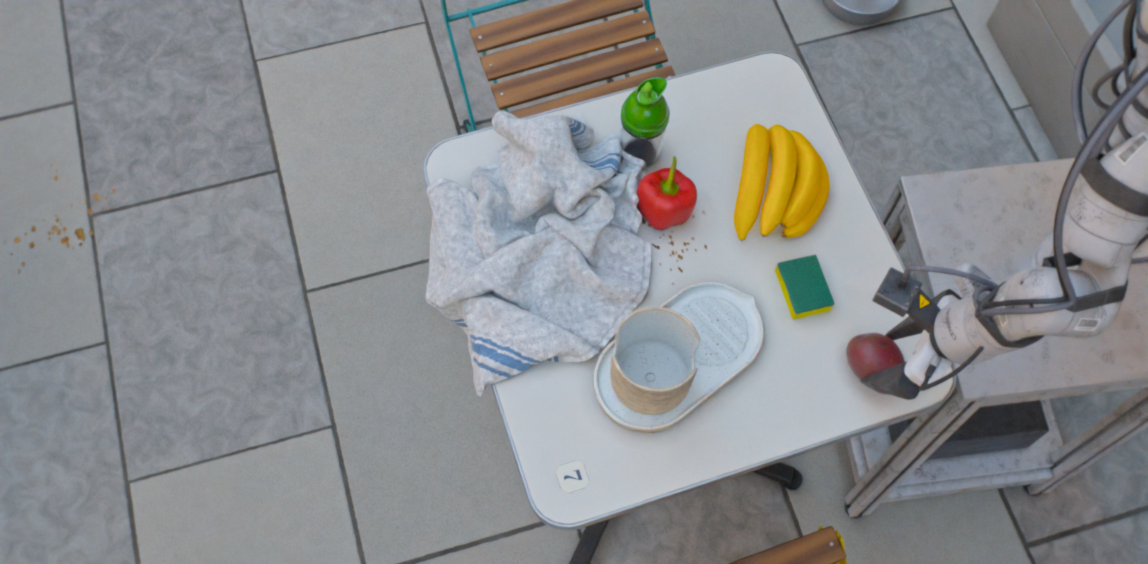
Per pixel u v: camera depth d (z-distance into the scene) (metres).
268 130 2.561
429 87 2.617
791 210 1.587
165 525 2.186
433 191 1.640
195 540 2.174
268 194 2.493
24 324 2.355
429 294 1.643
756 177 1.577
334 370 2.323
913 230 1.698
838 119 2.597
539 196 1.561
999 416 2.040
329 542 2.177
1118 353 1.610
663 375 1.526
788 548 1.727
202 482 2.222
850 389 1.537
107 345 2.339
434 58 2.651
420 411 2.289
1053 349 1.611
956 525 2.209
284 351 2.339
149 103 2.587
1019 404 2.050
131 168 2.515
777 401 1.528
